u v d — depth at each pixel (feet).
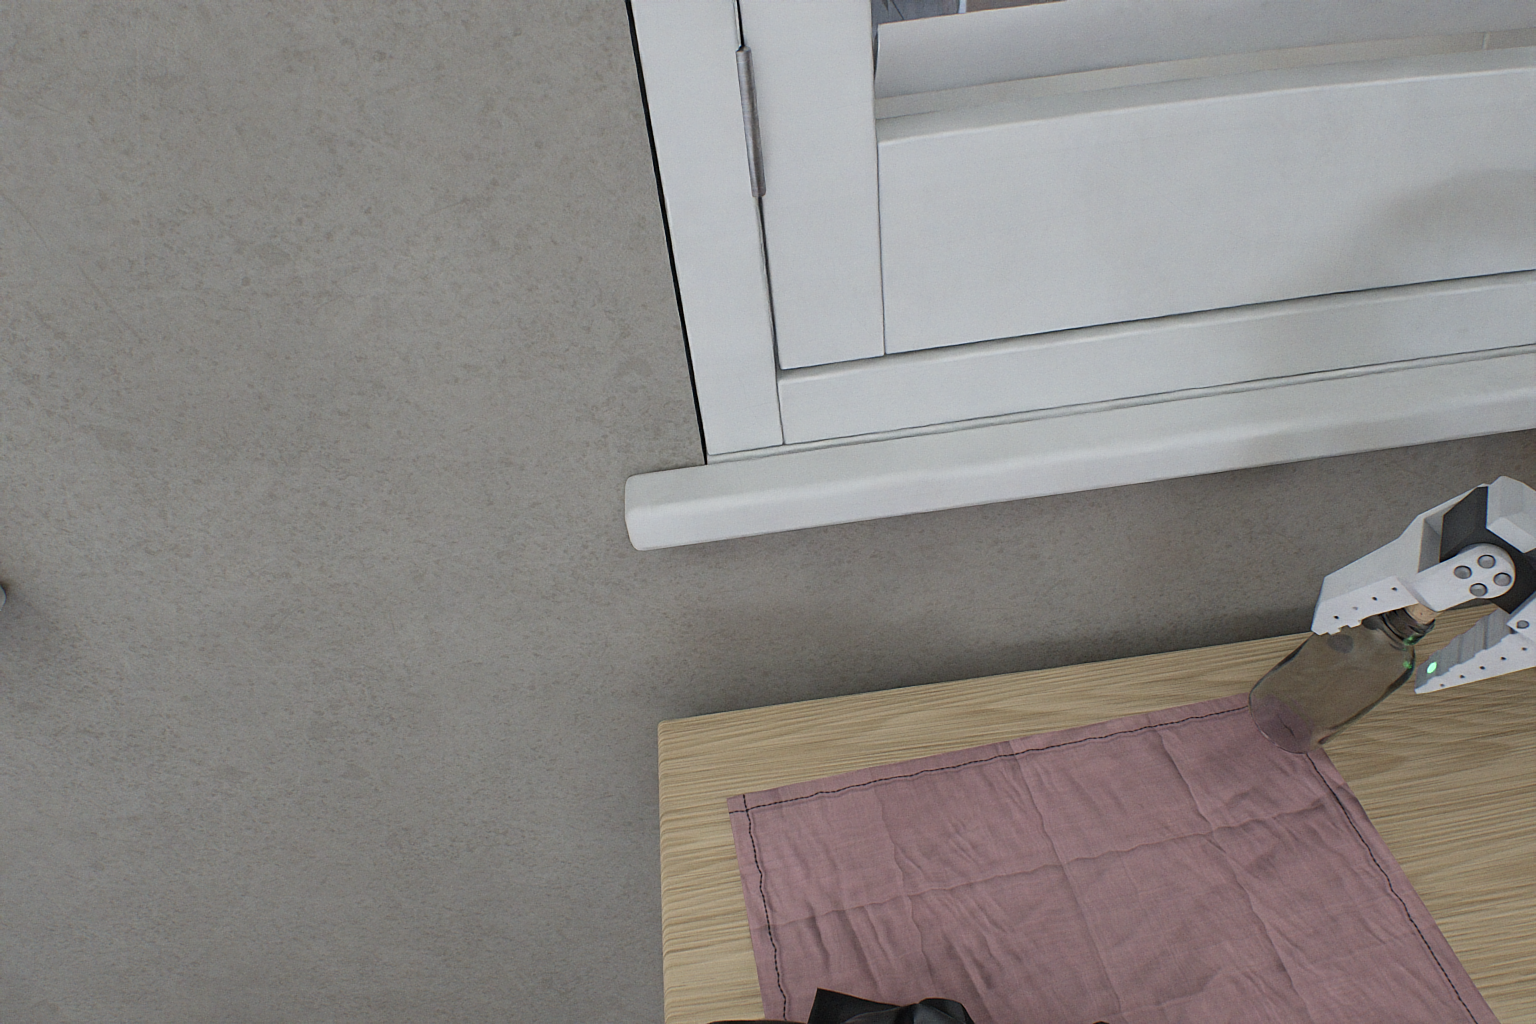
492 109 1.464
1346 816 1.822
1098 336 1.773
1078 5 1.436
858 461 1.800
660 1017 2.965
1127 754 1.961
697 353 1.721
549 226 1.570
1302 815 1.833
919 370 1.777
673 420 1.790
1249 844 1.805
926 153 1.573
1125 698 2.056
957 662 2.205
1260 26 1.525
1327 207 1.679
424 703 2.144
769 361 1.742
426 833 2.392
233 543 1.866
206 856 2.381
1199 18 1.486
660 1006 2.929
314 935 2.597
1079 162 1.602
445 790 2.309
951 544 2.010
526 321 1.659
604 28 1.414
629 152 1.515
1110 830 1.853
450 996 2.812
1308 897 1.725
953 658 2.197
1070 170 1.608
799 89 1.499
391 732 2.186
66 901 2.450
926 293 1.711
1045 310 1.748
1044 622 2.156
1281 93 1.563
